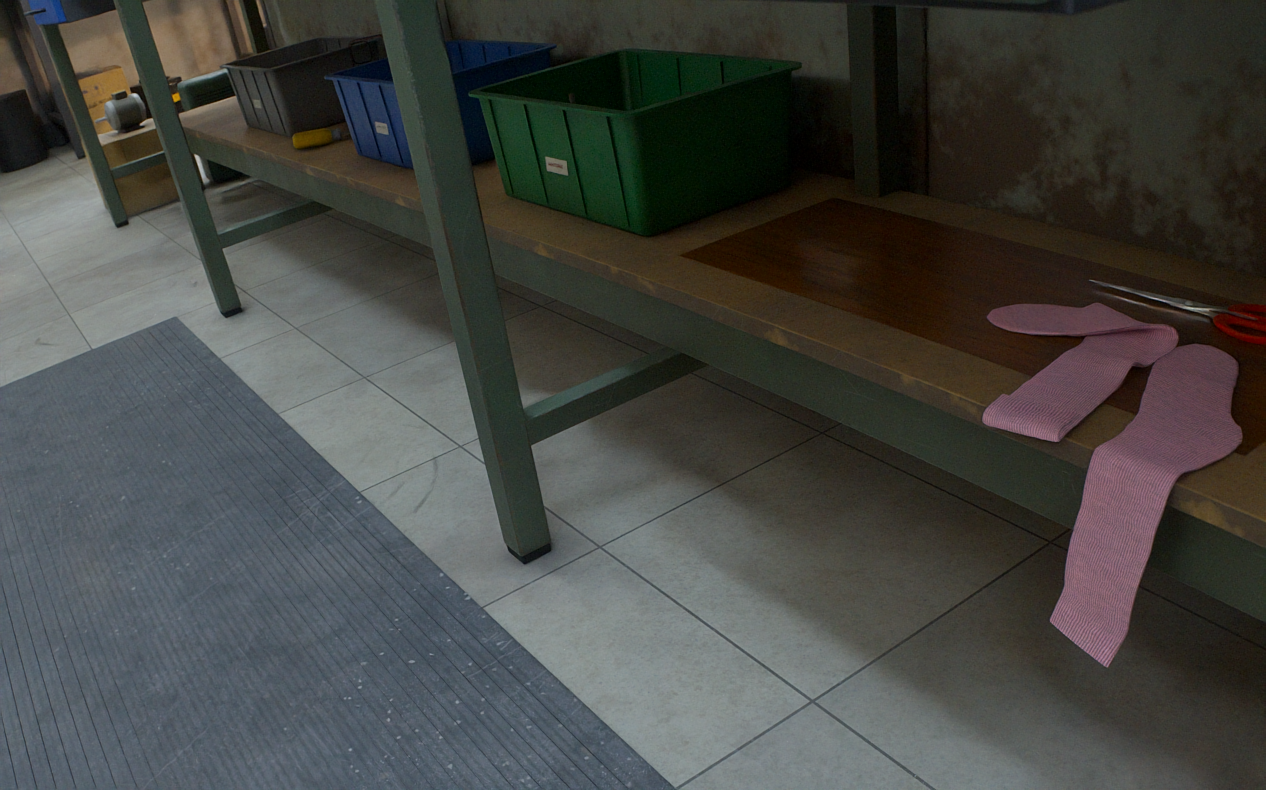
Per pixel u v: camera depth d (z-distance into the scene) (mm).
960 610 955
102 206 3137
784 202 1216
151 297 2199
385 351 1692
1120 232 1010
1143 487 664
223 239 1916
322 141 1954
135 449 1551
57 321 2199
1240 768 750
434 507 1262
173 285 2241
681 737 886
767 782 829
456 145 882
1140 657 864
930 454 865
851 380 910
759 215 1190
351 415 1515
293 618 1118
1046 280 926
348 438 1455
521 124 1284
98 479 1486
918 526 1070
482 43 1740
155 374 1794
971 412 777
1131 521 681
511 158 1351
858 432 1242
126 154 2847
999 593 964
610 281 1182
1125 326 797
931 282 959
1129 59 915
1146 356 776
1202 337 795
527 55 1548
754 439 1267
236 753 956
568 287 1272
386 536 1221
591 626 1028
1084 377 765
